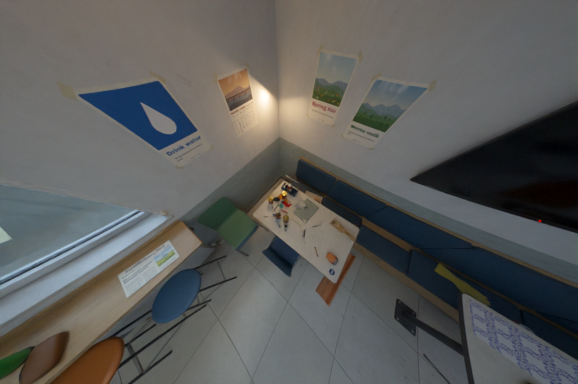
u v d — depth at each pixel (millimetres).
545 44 635
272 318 1660
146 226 1057
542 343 1178
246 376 1495
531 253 1156
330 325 1645
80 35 546
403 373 1548
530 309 1531
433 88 770
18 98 541
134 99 655
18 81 530
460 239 1308
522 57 657
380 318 1698
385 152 1093
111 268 1022
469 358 1104
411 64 756
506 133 735
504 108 736
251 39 901
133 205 874
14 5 495
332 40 856
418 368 1572
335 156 1423
